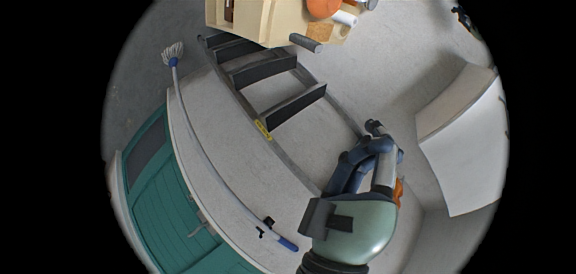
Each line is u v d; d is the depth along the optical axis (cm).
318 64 58.4
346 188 12.4
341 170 12.1
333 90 63.6
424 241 31.1
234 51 41.9
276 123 41.0
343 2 17.8
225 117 47.2
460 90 10.9
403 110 41.4
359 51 39.6
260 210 34.9
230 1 16.2
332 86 62.3
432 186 42.1
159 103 39.7
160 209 19.9
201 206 27.3
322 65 57.3
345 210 7.1
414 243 36.3
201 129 40.8
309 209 7.6
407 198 53.3
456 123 12.6
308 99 48.6
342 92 60.5
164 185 27.5
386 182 7.1
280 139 50.1
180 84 46.5
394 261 29.4
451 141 15.5
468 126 8.9
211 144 39.8
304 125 56.9
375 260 30.6
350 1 15.5
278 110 37.5
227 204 32.0
